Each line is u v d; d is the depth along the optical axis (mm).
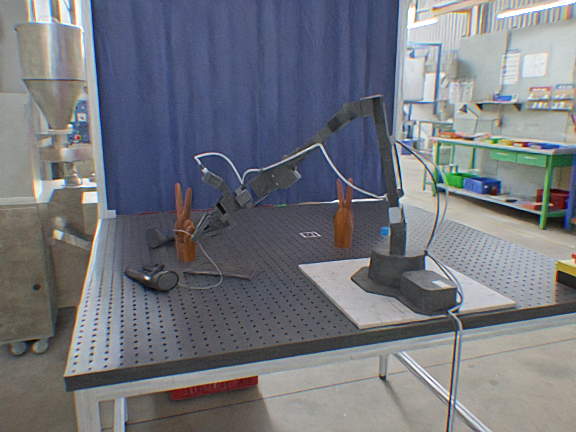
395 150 1159
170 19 1832
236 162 2017
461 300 1039
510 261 1392
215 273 1268
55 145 2943
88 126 4812
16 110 2500
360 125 2149
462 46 7149
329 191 2168
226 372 920
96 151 1814
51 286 2729
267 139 2056
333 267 1307
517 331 1102
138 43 1828
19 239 2463
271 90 2007
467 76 7095
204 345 916
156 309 1072
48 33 2684
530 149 5225
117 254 1448
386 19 2071
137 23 1811
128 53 1826
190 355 880
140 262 1378
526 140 6137
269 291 1173
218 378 909
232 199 1226
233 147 1995
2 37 3795
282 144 2075
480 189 6178
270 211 2002
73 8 12547
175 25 1842
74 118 4750
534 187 6093
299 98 2044
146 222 1821
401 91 2123
